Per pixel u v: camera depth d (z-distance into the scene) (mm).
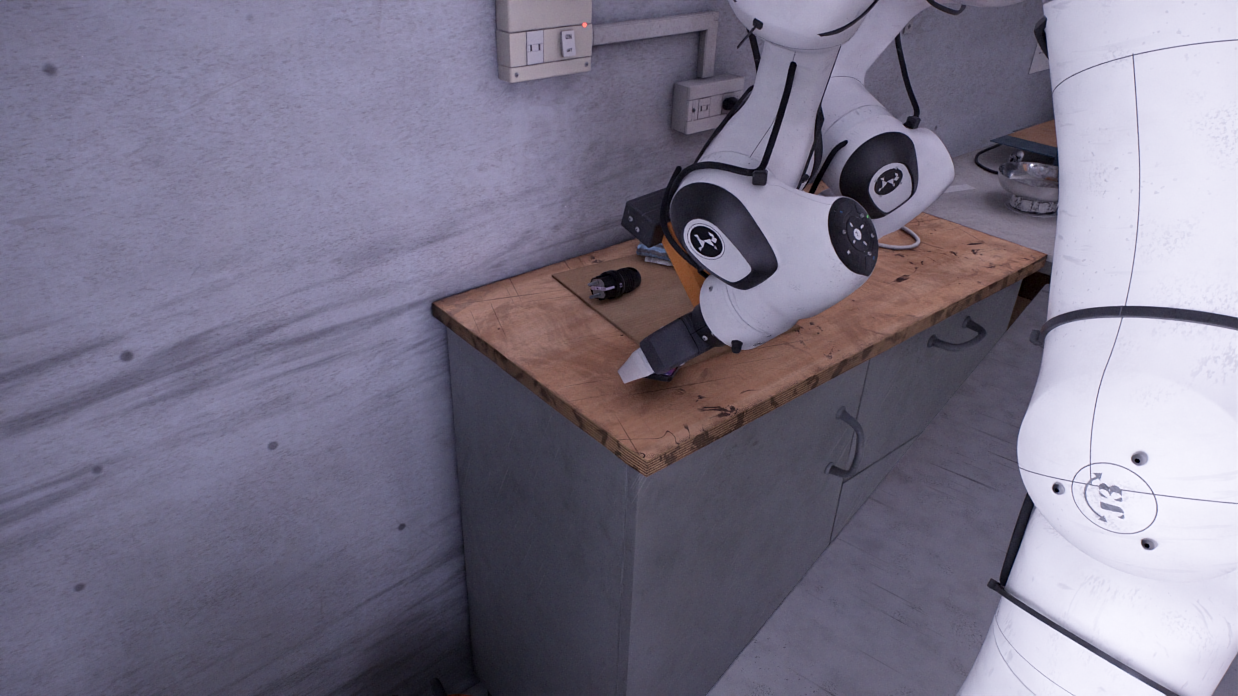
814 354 1057
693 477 973
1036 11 1903
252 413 1052
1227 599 427
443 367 1219
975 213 1547
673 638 1105
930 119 1803
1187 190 342
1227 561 327
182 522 1052
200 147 885
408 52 989
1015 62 1938
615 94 1216
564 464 1018
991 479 871
